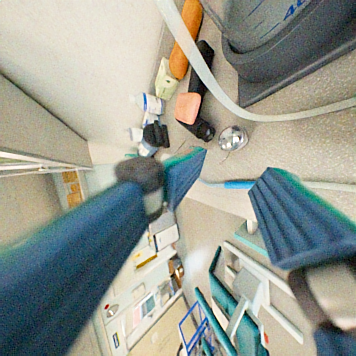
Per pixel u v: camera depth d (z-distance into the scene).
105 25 0.251
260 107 0.153
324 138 0.109
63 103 0.473
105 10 0.229
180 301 3.566
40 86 0.380
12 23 0.230
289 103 0.127
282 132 0.137
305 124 0.119
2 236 1.098
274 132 0.144
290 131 0.130
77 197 1.986
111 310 2.502
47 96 0.426
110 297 2.501
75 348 1.732
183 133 0.360
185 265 3.076
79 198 2.003
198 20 0.207
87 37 0.267
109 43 0.285
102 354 2.406
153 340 2.808
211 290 0.959
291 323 0.863
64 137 0.589
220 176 0.245
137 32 0.270
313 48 0.090
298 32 0.076
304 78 0.114
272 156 0.151
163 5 0.232
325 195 0.115
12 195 1.259
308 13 0.068
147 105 0.416
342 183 0.104
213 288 0.923
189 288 3.114
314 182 0.120
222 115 0.212
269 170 0.050
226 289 0.846
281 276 0.874
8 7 0.209
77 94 0.435
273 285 0.944
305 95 0.115
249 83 0.144
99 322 2.373
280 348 0.986
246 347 0.676
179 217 2.826
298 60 0.099
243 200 0.203
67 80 0.371
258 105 0.155
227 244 1.318
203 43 0.182
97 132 0.800
